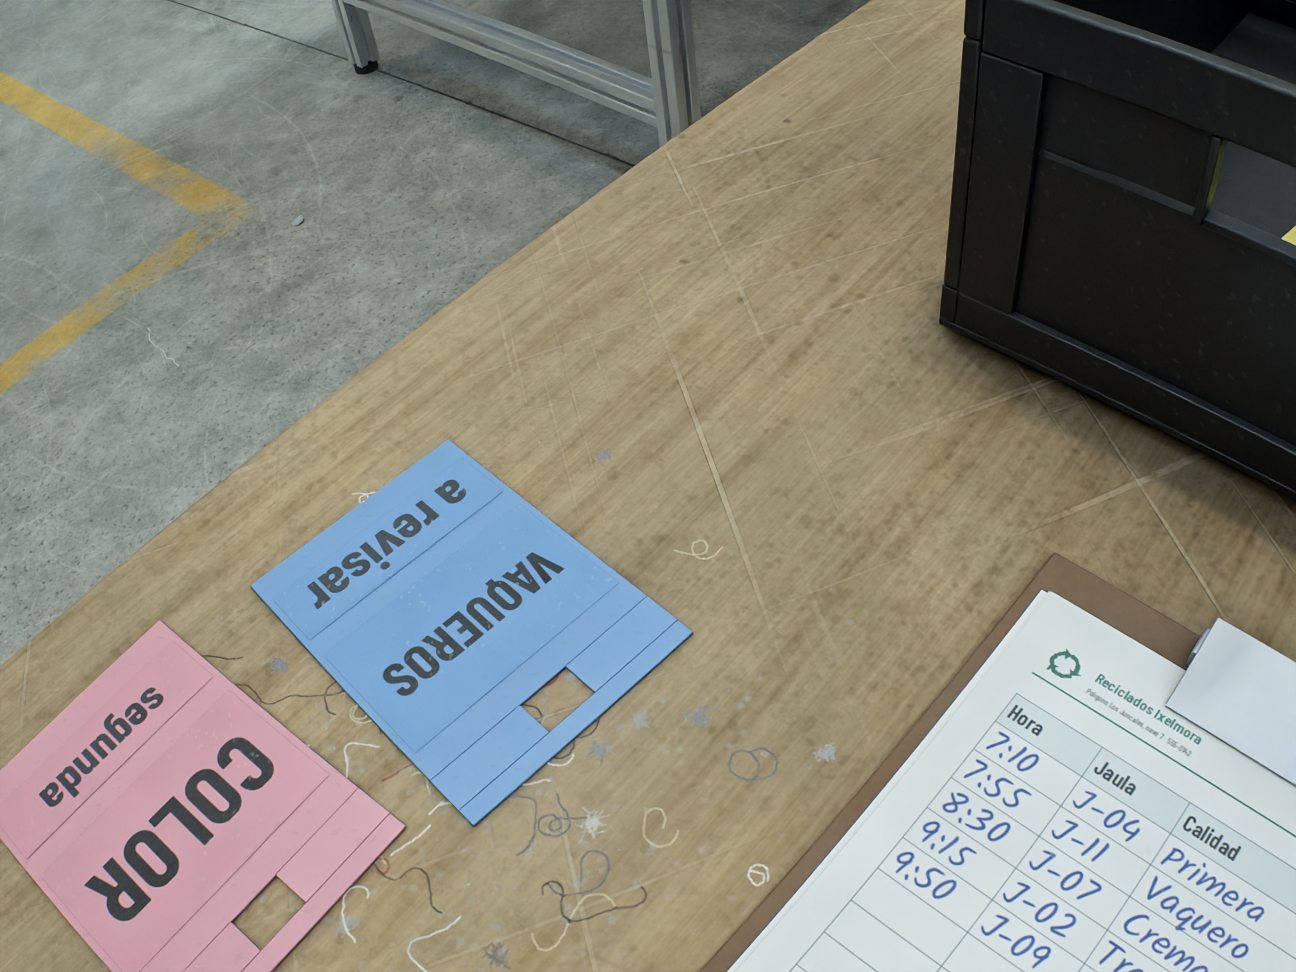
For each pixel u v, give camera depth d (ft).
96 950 1.161
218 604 1.474
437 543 1.496
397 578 1.465
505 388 1.682
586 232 1.910
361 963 1.140
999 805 1.168
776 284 1.771
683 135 2.077
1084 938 1.062
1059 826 1.143
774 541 1.447
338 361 5.591
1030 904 1.093
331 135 7.057
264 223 6.486
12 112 8.069
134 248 6.508
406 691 1.351
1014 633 1.306
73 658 1.439
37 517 5.127
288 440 1.661
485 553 1.476
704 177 1.980
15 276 6.509
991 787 1.183
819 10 7.476
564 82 5.923
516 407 1.653
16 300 6.336
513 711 1.319
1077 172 1.317
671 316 1.746
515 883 1.186
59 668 1.430
